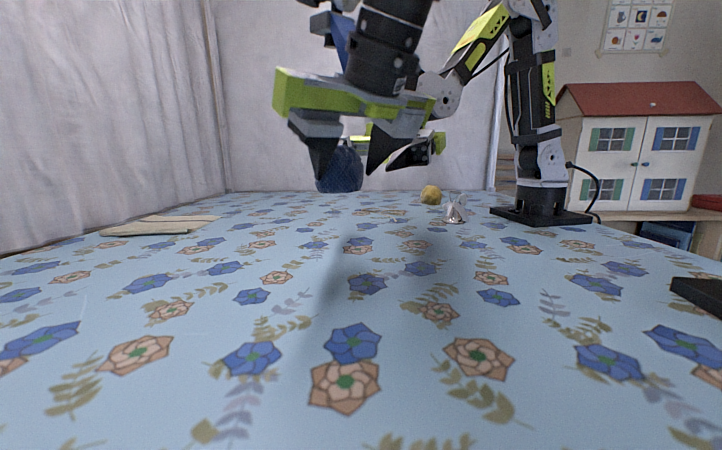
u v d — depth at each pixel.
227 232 0.540
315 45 0.980
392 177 1.083
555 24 0.498
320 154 0.269
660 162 1.141
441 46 0.964
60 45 0.505
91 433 0.153
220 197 0.973
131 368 0.199
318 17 0.286
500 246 0.445
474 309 0.269
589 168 1.158
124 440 0.149
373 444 0.146
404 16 0.214
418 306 0.275
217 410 0.166
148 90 0.711
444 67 0.513
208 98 0.980
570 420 0.158
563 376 0.188
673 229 1.280
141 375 0.193
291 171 1.098
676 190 1.163
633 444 0.144
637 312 0.261
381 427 0.155
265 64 0.996
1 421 0.161
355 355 0.210
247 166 1.097
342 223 0.600
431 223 0.592
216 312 0.269
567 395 0.174
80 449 0.145
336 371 0.195
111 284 0.329
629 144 1.126
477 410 0.164
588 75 1.335
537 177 0.613
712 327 0.238
